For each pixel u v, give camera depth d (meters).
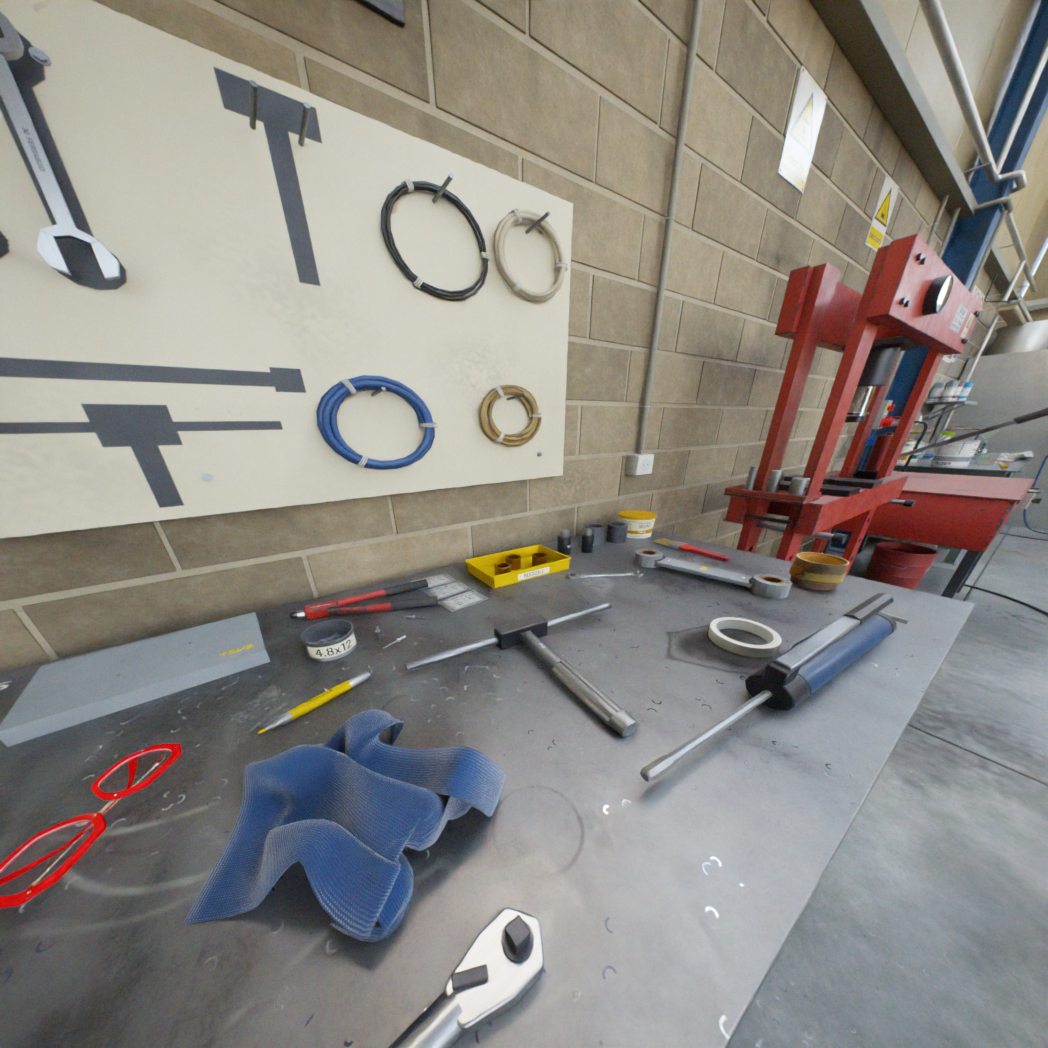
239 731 0.435
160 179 0.484
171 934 0.259
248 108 0.504
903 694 0.472
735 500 1.168
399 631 0.645
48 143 0.430
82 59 0.423
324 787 0.341
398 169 0.618
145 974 0.240
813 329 0.952
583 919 0.263
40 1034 0.217
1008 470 2.370
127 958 0.248
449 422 0.824
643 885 0.282
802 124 1.161
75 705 0.449
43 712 0.439
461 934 0.256
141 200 0.481
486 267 0.744
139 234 0.490
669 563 0.880
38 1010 0.226
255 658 0.552
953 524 1.636
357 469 0.749
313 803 0.333
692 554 0.998
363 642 0.614
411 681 0.516
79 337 0.492
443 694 0.489
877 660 0.541
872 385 1.148
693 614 0.682
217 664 0.524
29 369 0.478
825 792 0.349
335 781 0.342
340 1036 0.214
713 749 0.398
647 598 0.749
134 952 0.251
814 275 0.897
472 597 0.766
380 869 0.258
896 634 0.605
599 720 0.441
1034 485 3.422
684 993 0.228
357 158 0.585
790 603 0.716
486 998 0.217
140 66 0.446
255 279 0.568
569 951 0.247
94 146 0.448
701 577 0.847
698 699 0.471
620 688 0.494
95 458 0.539
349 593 0.801
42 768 0.392
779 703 0.440
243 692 0.501
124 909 0.274
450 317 0.747
